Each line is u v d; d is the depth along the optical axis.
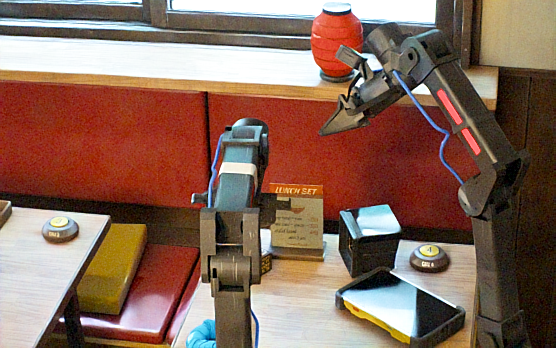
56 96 2.916
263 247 2.493
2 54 2.847
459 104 1.915
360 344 2.201
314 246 2.462
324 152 2.858
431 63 1.927
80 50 2.852
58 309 2.318
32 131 2.979
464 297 2.322
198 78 2.697
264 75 2.703
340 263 2.436
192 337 2.189
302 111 2.815
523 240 2.945
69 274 2.415
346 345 2.199
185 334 2.237
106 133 2.942
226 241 1.778
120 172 2.991
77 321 2.618
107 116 2.918
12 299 2.339
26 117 2.962
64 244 2.513
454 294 2.332
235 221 1.757
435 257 2.397
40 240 2.528
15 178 3.060
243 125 2.033
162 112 2.884
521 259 2.973
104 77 2.734
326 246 2.492
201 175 2.952
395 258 2.386
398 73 1.999
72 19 2.948
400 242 2.499
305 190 2.400
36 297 2.345
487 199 1.909
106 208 3.096
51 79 2.762
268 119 2.842
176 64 2.766
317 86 2.650
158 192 2.999
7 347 2.202
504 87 2.755
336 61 2.620
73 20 2.942
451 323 2.198
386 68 2.015
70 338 2.640
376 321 2.220
